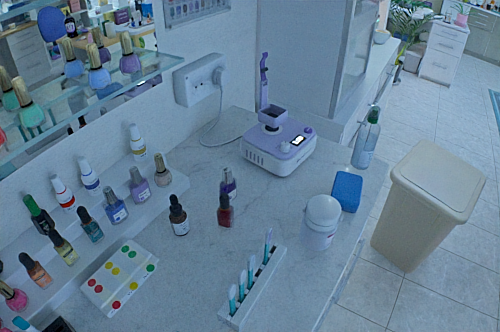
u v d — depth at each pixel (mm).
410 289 1278
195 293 440
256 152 642
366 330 1143
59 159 462
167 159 689
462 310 1151
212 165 673
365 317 1191
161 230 533
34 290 389
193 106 732
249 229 538
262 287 415
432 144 1321
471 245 1440
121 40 424
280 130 671
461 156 2082
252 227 542
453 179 1127
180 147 724
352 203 546
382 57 1309
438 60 2983
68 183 495
